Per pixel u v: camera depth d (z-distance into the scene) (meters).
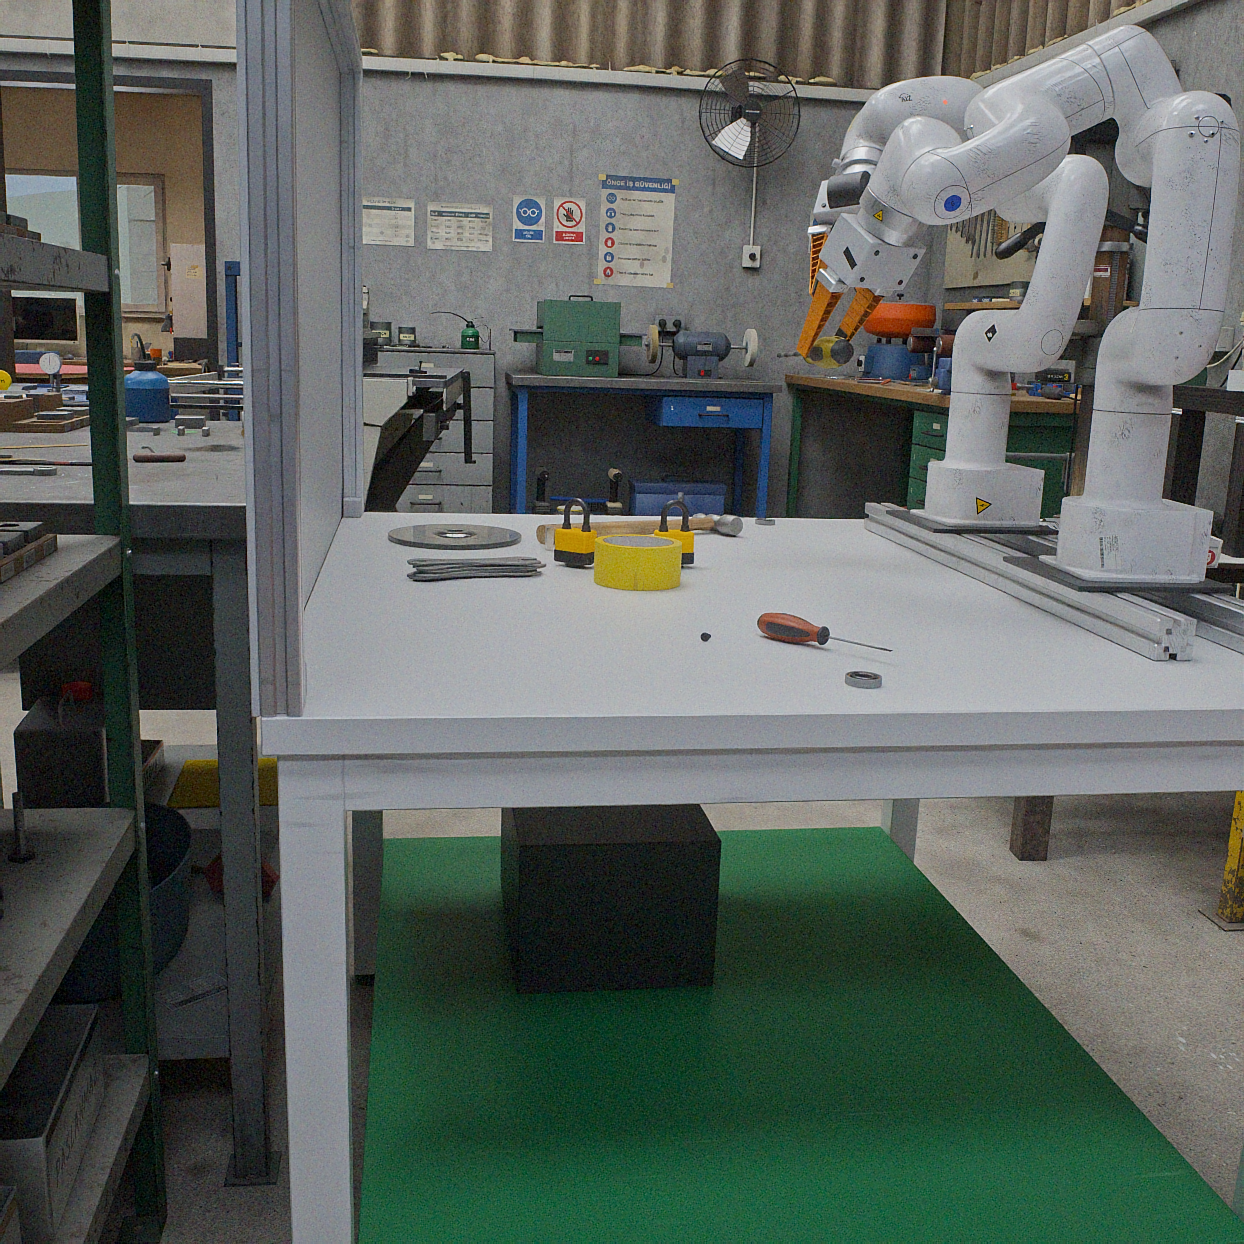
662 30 5.934
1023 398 4.366
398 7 5.768
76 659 2.102
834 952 1.739
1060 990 2.138
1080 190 1.575
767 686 1.061
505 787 0.978
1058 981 2.168
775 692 1.044
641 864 1.584
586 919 1.589
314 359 1.398
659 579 1.440
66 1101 1.209
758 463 6.418
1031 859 2.679
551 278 6.076
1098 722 1.031
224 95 5.693
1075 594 1.339
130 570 1.336
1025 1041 1.528
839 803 2.978
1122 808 3.007
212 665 2.136
